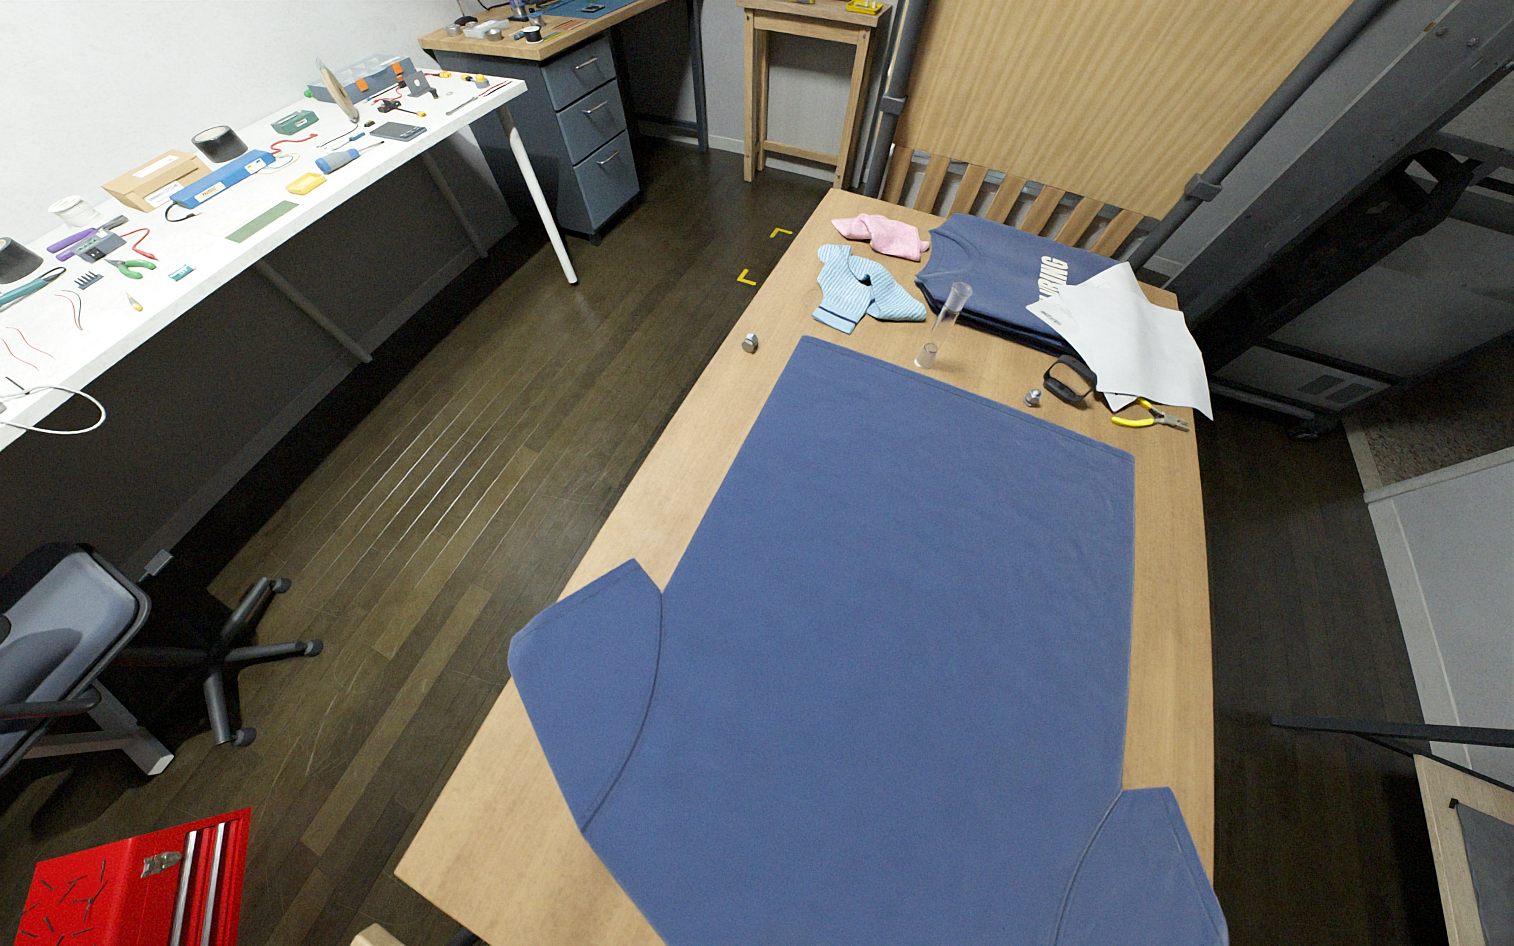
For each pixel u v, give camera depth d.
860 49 1.479
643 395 1.476
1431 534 1.128
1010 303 0.579
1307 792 0.928
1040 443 0.504
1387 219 0.901
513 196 1.779
